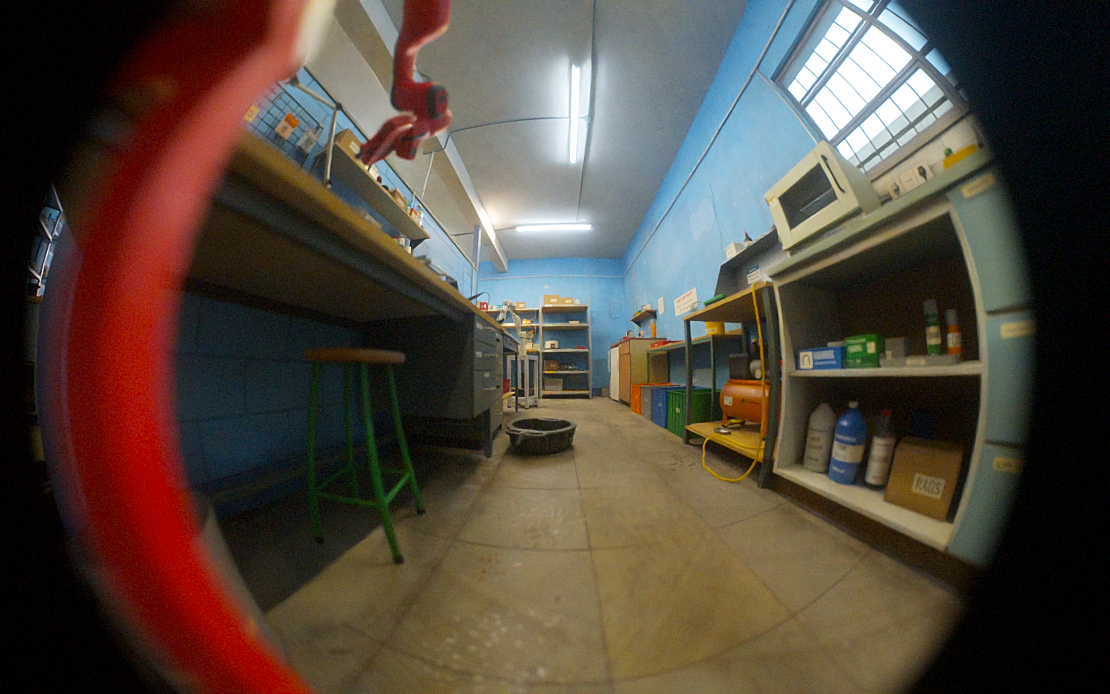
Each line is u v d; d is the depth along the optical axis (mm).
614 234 3850
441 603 334
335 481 787
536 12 550
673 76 906
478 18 575
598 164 2239
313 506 417
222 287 330
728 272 1416
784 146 564
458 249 2485
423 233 1455
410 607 301
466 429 1370
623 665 173
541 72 1109
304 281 478
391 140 387
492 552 543
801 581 162
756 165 864
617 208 3086
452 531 626
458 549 542
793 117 384
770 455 621
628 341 2951
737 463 911
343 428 966
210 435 295
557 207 3184
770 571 248
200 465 231
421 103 374
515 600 367
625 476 1029
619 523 659
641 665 163
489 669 183
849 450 285
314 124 496
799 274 478
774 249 953
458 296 807
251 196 133
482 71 1074
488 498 869
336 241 317
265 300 511
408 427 1228
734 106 764
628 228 3602
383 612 264
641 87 1119
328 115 541
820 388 550
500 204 3106
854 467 253
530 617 317
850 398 468
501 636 263
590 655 209
